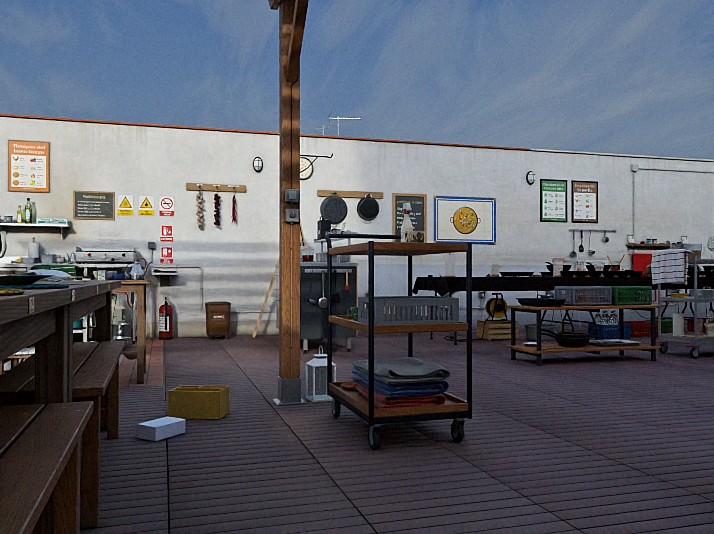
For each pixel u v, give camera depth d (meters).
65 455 1.206
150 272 7.900
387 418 2.829
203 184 8.070
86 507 1.988
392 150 8.841
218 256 8.141
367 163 8.733
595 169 9.802
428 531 1.960
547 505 2.182
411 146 8.924
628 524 2.021
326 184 8.562
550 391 4.297
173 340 7.625
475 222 9.191
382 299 2.865
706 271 8.107
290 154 3.910
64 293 1.391
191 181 8.053
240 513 2.108
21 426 1.413
